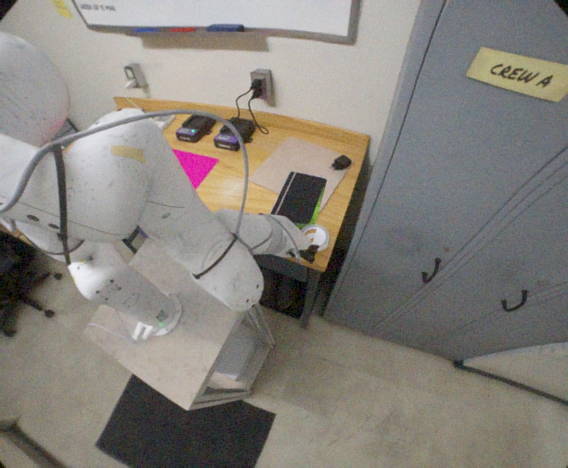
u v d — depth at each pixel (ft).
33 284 4.929
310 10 1.977
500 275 1.890
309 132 3.233
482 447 3.537
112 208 0.564
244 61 2.718
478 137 1.130
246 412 4.042
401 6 1.733
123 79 3.546
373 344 4.656
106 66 3.421
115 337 1.929
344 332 4.804
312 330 4.844
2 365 4.331
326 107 2.897
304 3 1.943
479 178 1.316
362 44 2.110
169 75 3.223
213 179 2.875
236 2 2.114
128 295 1.412
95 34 2.996
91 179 0.506
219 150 3.149
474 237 1.706
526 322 2.282
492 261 1.807
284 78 2.757
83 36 3.094
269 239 1.476
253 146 3.166
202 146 3.211
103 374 4.297
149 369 1.804
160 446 3.666
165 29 2.566
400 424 3.836
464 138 1.174
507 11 0.737
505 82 0.886
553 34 0.736
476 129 1.103
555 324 2.103
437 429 3.732
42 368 4.305
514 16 0.740
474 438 3.611
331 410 4.054
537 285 1.778
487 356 3.441
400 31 1.882
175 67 3.073
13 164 0.420
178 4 2.293
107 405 3.996
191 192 0.949
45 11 2.983
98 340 1.907
